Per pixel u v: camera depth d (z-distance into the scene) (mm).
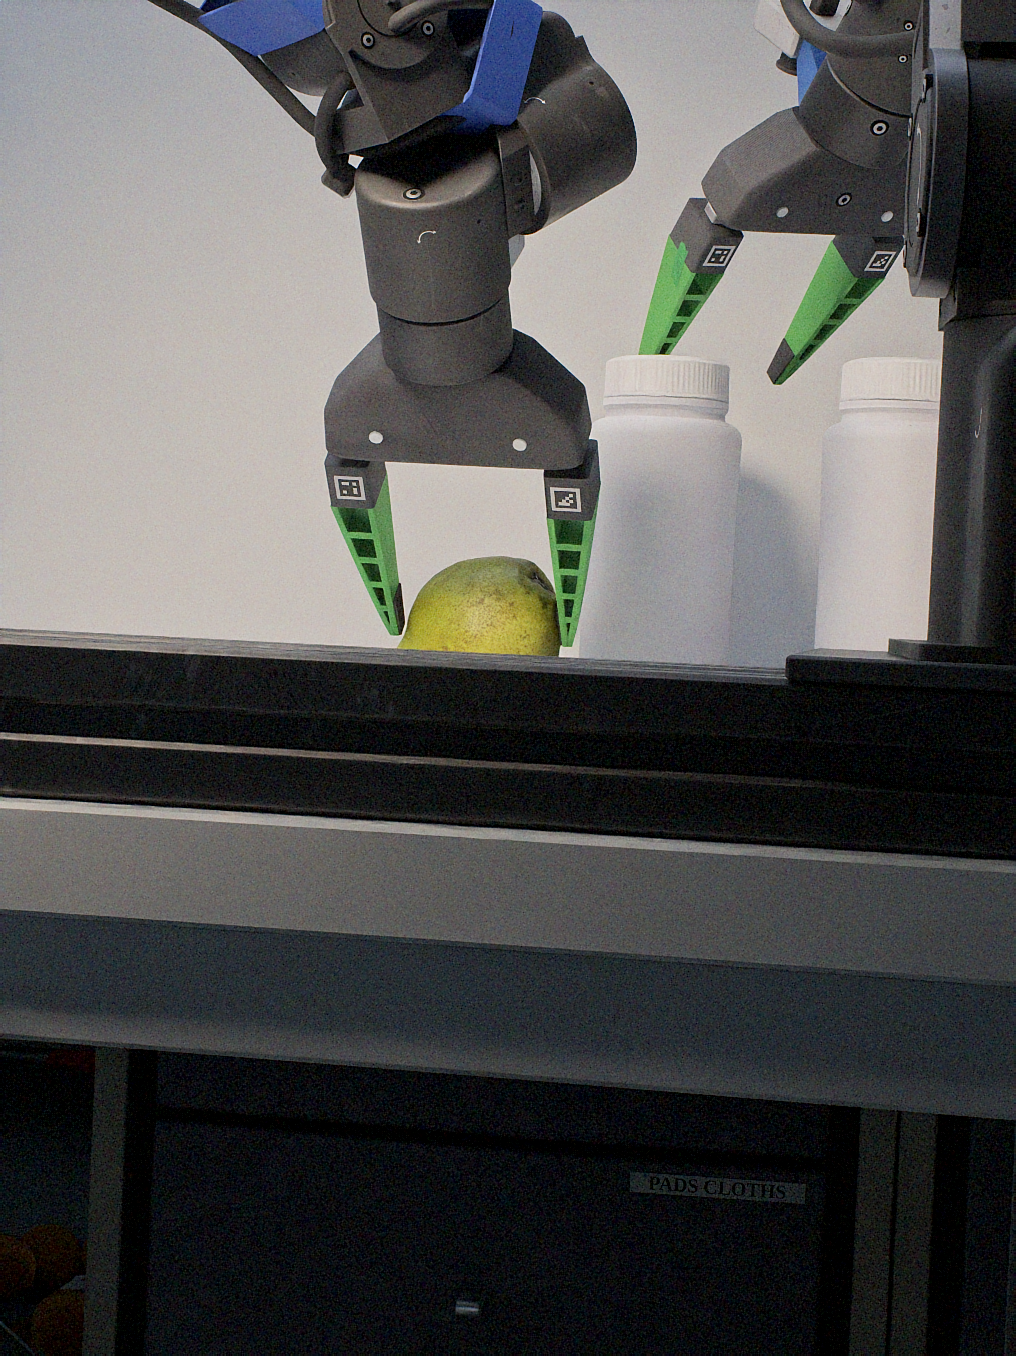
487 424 1033
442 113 973
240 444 1430
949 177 628
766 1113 1550
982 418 621
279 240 1423
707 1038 622
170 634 1439
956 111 629
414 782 635
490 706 632
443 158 978
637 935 614
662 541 1172
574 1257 1565
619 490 1178
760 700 620
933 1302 1570
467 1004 632
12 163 1449
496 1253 1571
